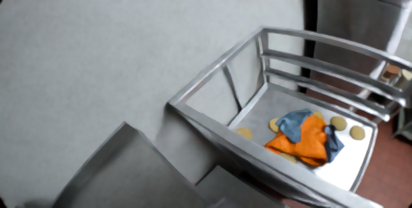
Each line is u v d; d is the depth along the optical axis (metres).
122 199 0.243
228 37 0.484
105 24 0.226
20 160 0.159
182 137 0.552
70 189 0.269
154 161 0.290
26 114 0.166
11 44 0.104
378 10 0.427
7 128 0.132
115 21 0.237
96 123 0.300
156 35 0.317
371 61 0.734
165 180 0.253
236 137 0.274
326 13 0.758
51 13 0.139
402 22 0.328
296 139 0.548
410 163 0.655
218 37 0.453
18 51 0.121
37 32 0.136
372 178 0.900
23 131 0.165
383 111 0.355
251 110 0.756
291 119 0.630
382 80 0.953
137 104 0.365
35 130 0.188
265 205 0.622
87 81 0.252
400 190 0.560
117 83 0.304
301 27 1.002
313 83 0.577
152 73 0.358
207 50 0.448
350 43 0.322
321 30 0.907
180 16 0.331
